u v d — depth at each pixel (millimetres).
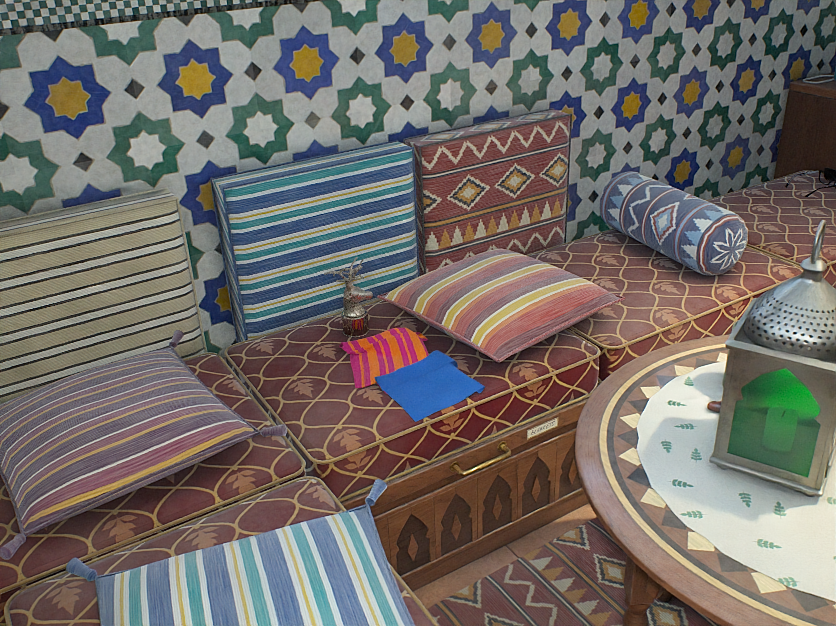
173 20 1667
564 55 2239
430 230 2083
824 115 2729
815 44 2801
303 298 1949
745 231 2025
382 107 2000
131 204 1682
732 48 2587
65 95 1613
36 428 1391
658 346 1878
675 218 2062
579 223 2521
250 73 1794
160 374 1534
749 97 2722
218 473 1445
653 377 1457
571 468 1878
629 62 2376
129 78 1665
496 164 2108
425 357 1720
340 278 1985
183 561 1111
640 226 2170
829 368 1058
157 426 1391
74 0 1559
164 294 1758
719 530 1111
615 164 2506
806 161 2832
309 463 1505
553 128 2167
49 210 1680
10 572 1256
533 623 1658
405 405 1606
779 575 1036
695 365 1488
